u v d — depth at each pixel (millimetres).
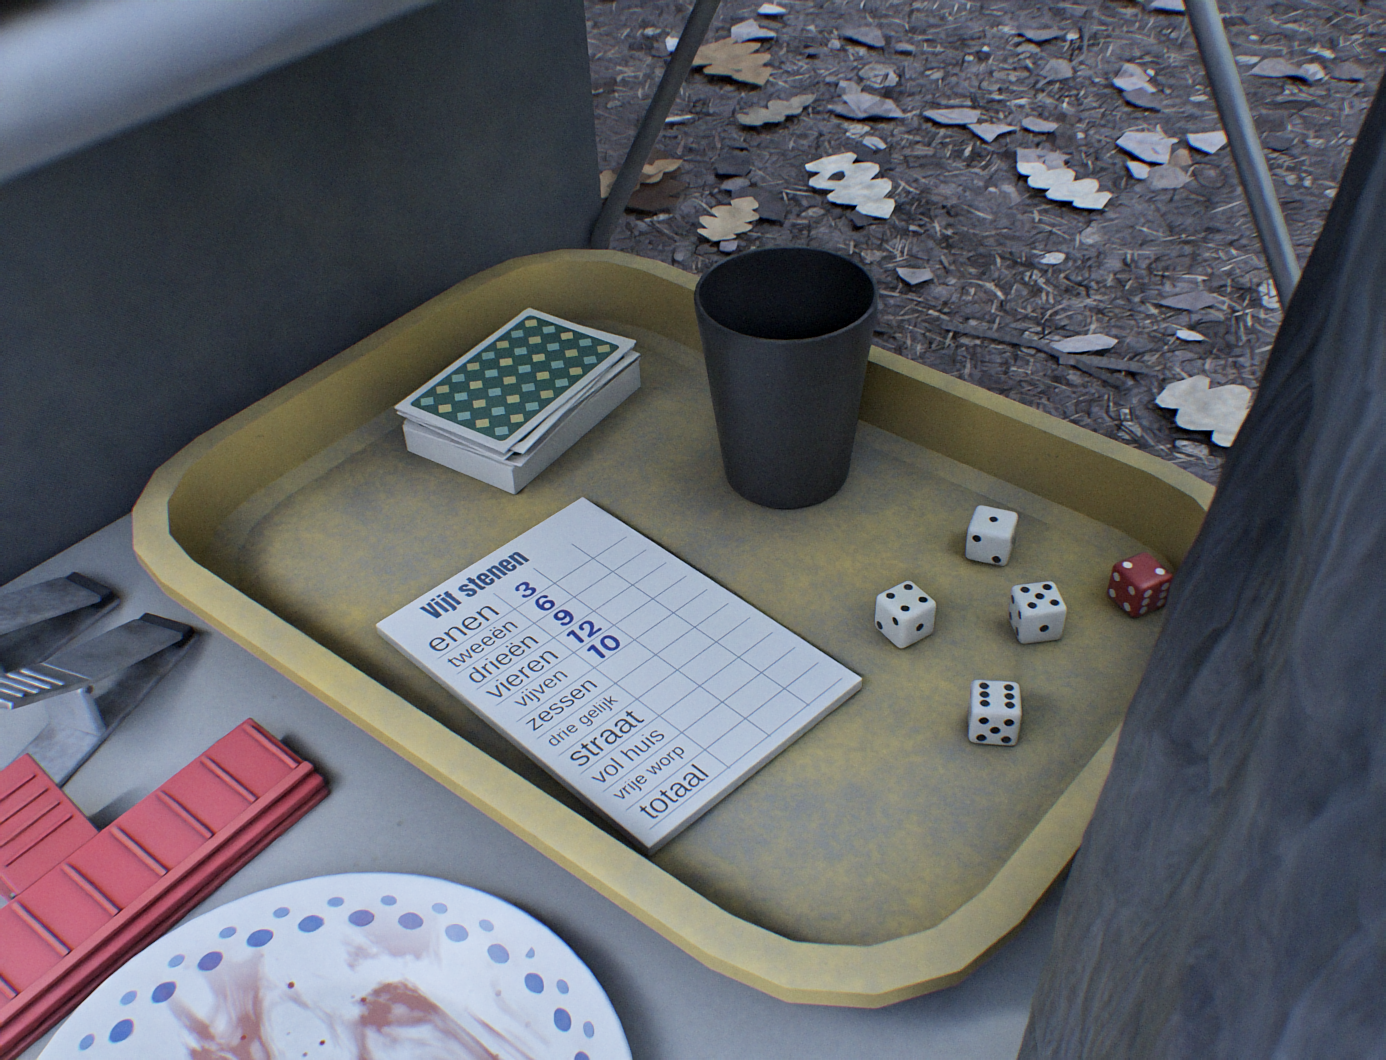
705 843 483
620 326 707
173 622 567
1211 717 247
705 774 498
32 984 447
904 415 627
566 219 763
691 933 423
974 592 565
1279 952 173
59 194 559
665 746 508
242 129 607
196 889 477
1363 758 168
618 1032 420
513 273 695
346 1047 436
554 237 762
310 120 629
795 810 492
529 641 548
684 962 455
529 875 482
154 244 597
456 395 637
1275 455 242
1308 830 175
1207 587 260
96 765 525
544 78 713
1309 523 185
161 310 611
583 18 716
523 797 461
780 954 415
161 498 580
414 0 122
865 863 475
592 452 640
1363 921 158
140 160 578
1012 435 597
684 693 526
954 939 416
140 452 630
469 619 559
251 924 457
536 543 589
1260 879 185
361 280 682
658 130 712
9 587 598
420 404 633
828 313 603
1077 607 557
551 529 595
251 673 556
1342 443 177
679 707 521
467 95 684
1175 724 260
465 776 469
